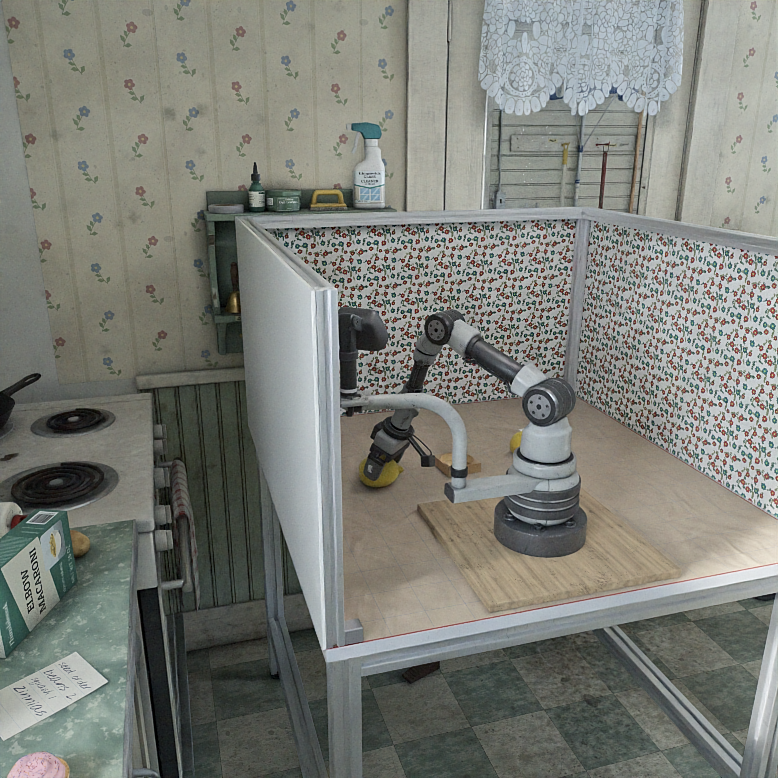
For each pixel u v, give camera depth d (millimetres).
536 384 1359
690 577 1351
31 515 1117
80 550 1220
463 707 2168
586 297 2188
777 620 1506
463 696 2210
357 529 1514
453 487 1330
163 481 1733
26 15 1758
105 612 1097
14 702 921
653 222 1812
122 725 887
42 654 1008
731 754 1721
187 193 1984
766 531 1509
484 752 2009
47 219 1906
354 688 1212
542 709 2161
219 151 1975
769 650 1535
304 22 1937
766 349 1543
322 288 988
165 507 1574
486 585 1294
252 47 1920
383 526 1526
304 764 1690
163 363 2106
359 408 1248
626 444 1935
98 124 1872
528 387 1359
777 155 2483
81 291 1983
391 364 2122
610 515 1534
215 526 2300
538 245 2139
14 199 1871
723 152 2420
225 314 2007
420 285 2073
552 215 2091
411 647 1219
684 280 1768
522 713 2145
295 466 1257
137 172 1933
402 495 1658
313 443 1064
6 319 1952
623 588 1318
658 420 1913
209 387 2158
